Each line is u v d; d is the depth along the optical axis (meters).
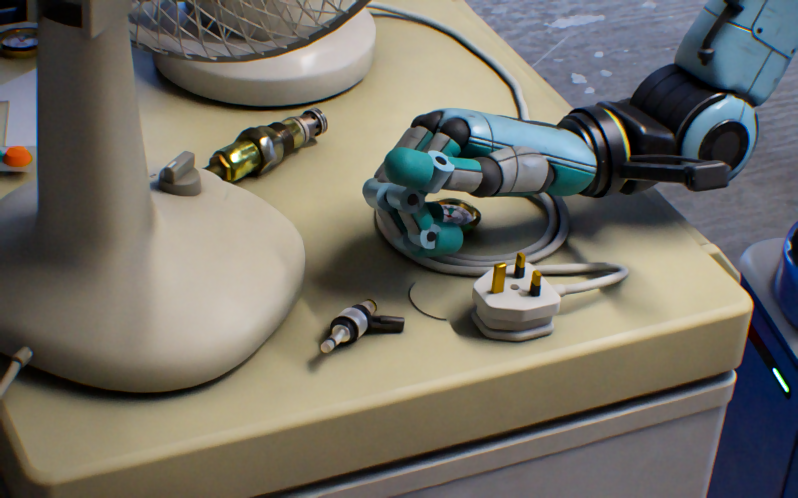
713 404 1.291
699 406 1.285
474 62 1.511
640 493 1.316
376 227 1.300
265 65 1.407
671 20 3.456
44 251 1.143
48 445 1.085
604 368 1.215
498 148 1.189
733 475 1.739
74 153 1.087
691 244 1.306
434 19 1.556
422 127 1.199
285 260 1.200
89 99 1.064
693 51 1.275
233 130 1.398
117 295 1.126
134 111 1.099
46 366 1.127
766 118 3.167
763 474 1.669
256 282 1.173
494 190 1.177
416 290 1.240
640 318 1.228
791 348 1.589
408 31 1.549
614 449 1.274
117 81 1.071
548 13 3.445
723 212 2.905
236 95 1.415
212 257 1.173
